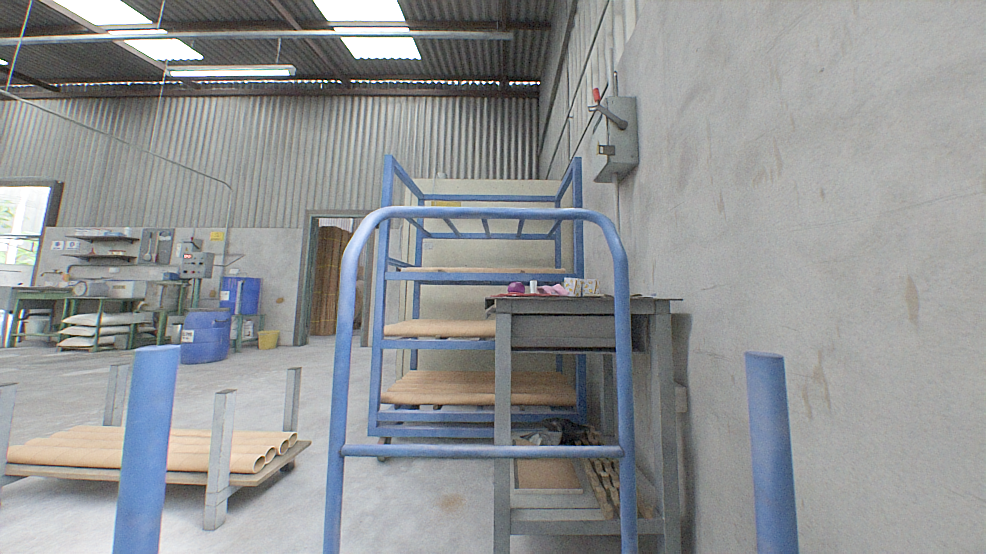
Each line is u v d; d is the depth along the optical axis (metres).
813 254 0.467
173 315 3.784
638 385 1.085
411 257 2.125
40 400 1.837
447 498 1.051
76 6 3.163
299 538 0.857
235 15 3.364
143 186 4.395
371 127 4.585
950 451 0.312
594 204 1.658
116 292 3.763
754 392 0.245
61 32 3.425
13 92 4.555
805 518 0.469
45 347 3.568
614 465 0.935
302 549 0.819
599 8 1.630
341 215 4.314
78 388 2.098
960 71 0.307
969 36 0.300
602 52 1.589
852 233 0.412
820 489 0.448
